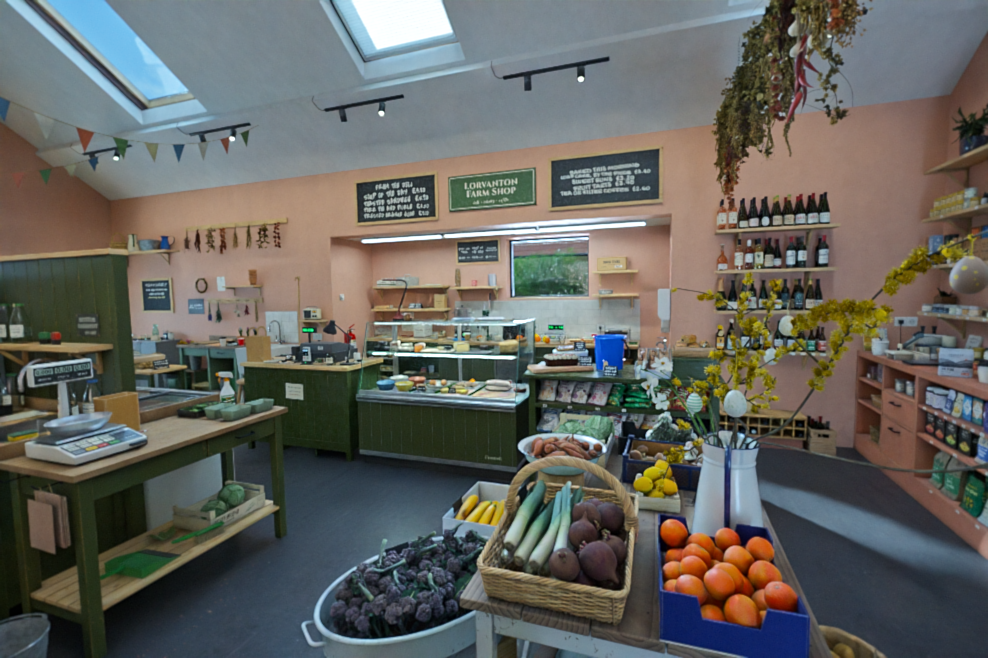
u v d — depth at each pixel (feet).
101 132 21.078
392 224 20.010
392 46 15.508
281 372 15.230
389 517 10.920
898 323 14.265
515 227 19.223
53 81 18.860
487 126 17.221
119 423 8.184
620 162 16.647
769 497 11.569
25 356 9.600
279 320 22.467
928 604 7.621
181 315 24.713
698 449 7.090
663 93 14.936
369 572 4.936
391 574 5.158
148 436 8.144
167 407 9.400
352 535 10.142
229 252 23.245
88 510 6.659
